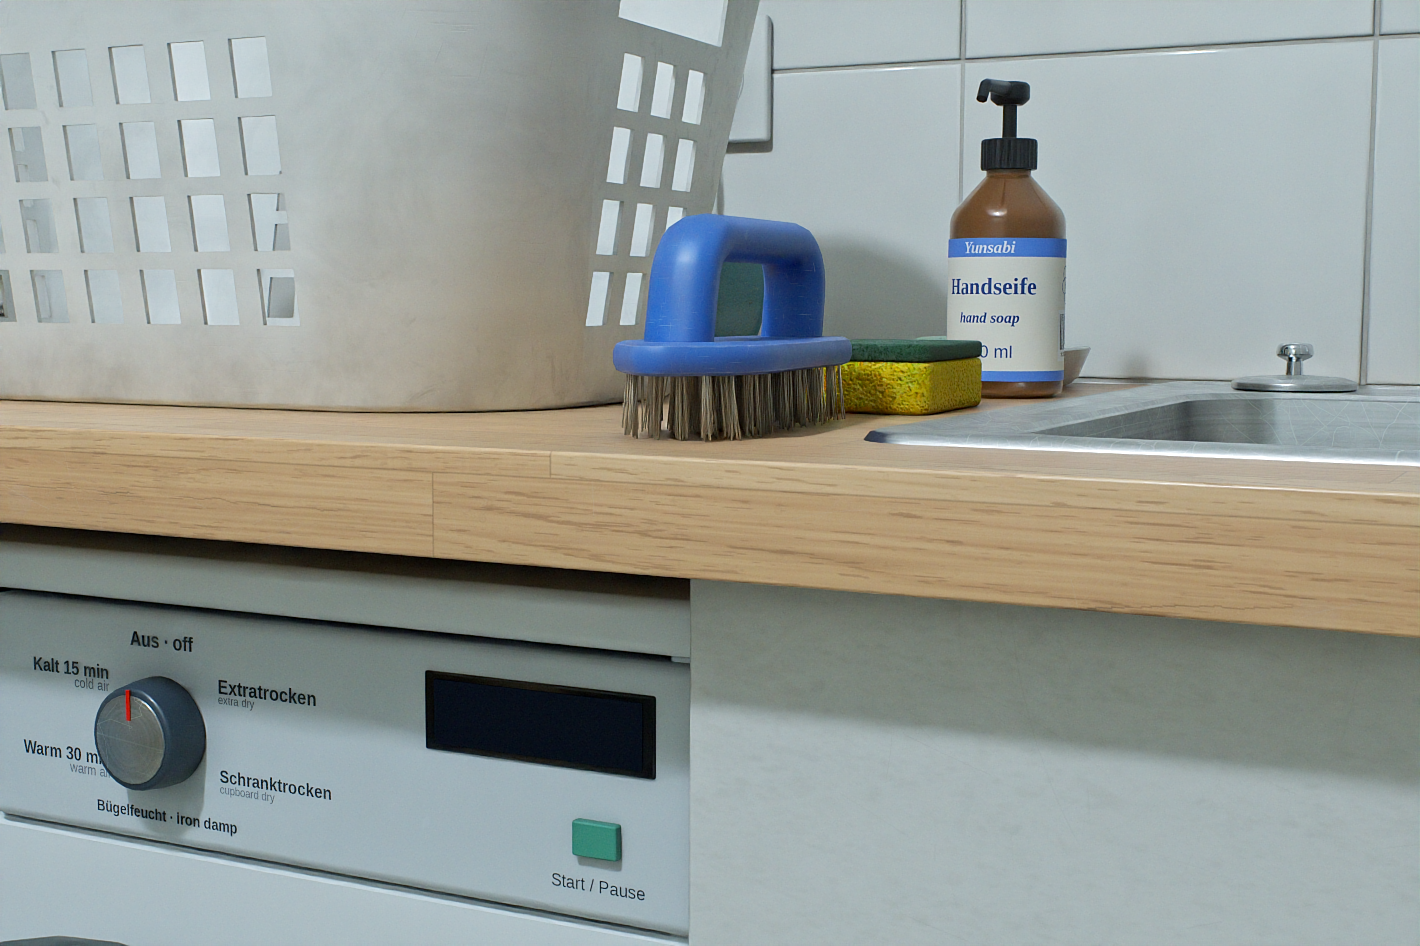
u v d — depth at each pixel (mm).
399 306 818
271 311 1474
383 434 706
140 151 1183
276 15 799
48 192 878
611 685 703
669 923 701
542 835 724
